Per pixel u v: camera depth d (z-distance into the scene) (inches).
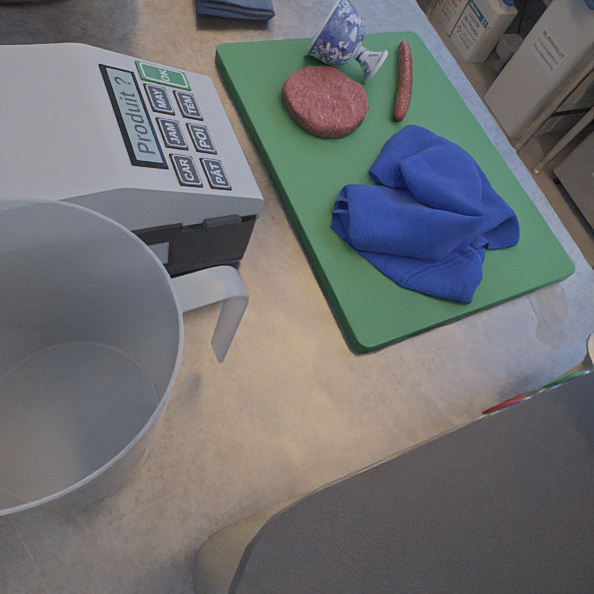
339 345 17.55
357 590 4.57
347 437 16.14
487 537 5.10
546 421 5.90
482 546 5.05
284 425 15.79
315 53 22.05
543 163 78.29
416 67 24.92
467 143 23.32
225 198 13.85
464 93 25.98
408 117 23.06
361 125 22.01
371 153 21.39
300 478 15.20
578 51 69.12
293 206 19.03
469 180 20.03
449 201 18.75
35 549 12.76
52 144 11.94
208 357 16.13
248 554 4.59
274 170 19.64
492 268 20.24
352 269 18.44
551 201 78.51
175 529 13.75
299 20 25.14
